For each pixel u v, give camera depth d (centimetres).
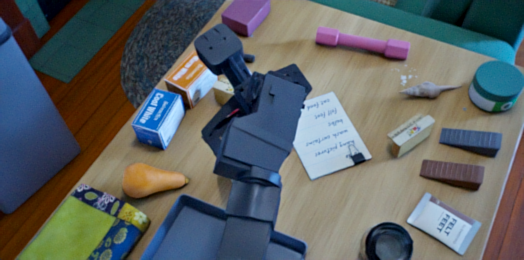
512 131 104.8
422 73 114.2
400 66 115.6
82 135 201.9
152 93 106.5
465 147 102.2
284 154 49.9
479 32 141.1
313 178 100.2
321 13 126.1
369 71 115.3
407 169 101.0
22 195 182.6
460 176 97.0
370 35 121.3
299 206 97.7
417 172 100.6
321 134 105.7
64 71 220.4
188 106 111.2
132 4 241.8
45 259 90.4
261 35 122.9
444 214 94.3
